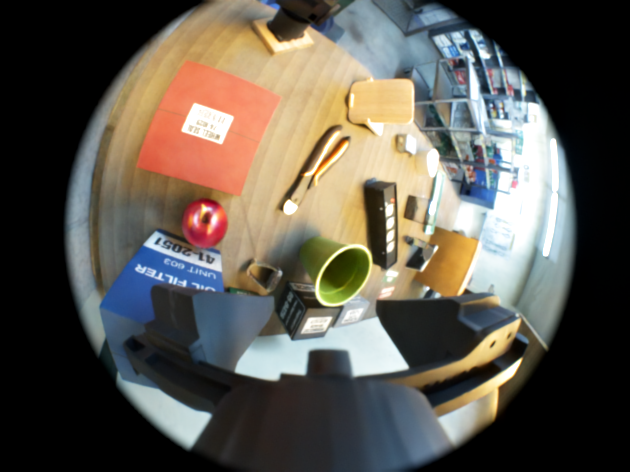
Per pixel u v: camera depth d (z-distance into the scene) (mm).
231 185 211
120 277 80
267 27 151
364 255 301
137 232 175
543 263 1309
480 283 2867
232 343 67
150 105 128
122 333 57
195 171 179
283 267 342
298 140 277
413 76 1319
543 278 1146
